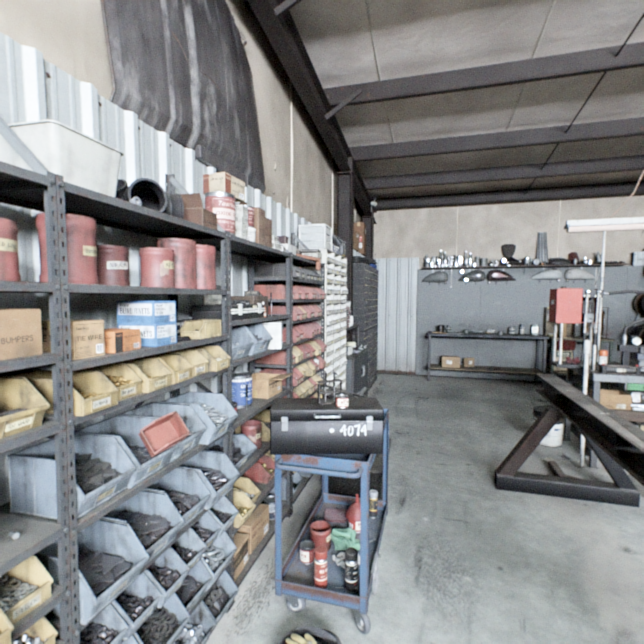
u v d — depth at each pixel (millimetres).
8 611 998
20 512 1221
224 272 1968
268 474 2604
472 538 2683
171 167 2140
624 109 4936
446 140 5748
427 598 2150
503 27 3666
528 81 4117
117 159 1339
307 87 3891
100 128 1688
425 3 3427
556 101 4769
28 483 1209
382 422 1905
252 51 3371
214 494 1788
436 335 7628
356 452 1911
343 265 4570
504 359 7895
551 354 7170
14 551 1012
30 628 1141
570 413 3061
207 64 2365
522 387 7232
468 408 5831
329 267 4046
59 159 1145
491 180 6680
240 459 2225
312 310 3441
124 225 1735
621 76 4317
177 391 2082
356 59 4135
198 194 1786
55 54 1652
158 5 2060
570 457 4063
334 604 1911
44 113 1422
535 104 4843
